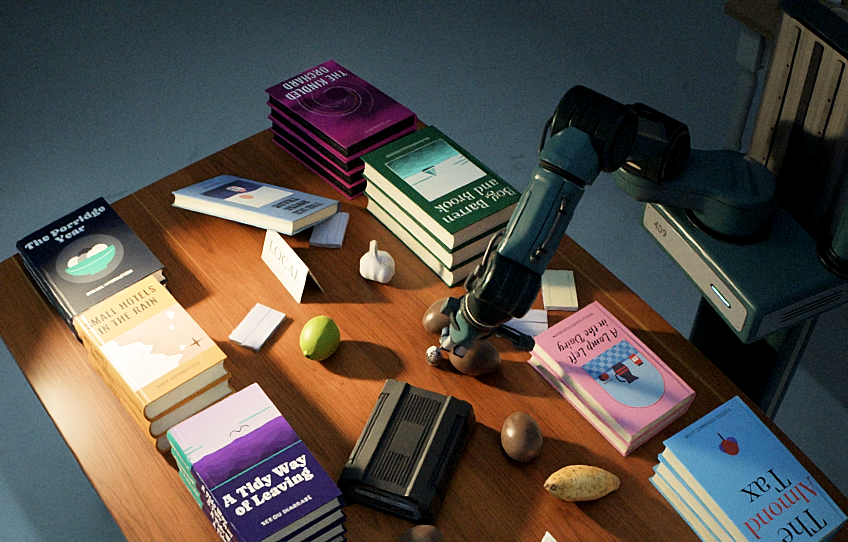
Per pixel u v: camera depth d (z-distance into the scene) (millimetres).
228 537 1296
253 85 3137
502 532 1301
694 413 1349
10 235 2910
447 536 1310
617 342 1366
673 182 1238
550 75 2980
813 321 1428
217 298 1590
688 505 1240
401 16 3267
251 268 1614
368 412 1431
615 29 3099
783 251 1247
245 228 1667
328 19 3310
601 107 1030
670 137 1181
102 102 3215
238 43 3296
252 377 1495
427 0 3311
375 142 1601
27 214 2950
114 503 1416
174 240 1678
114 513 1407
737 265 1244
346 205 1663
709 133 2750
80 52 3427
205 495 1276
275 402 1464
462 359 1399
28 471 2432
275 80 3136
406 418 1350
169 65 3279
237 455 1278
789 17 1087
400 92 3013
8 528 2355
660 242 1365
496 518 1313
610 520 1284
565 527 1290
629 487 1305
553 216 1072
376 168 1533
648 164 1215
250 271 1611
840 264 1208
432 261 1549
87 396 1525
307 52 3205
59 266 1599
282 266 1570
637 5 3177
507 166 2760
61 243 1629
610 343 1367
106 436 1479
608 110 1026
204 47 3312
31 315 1637
